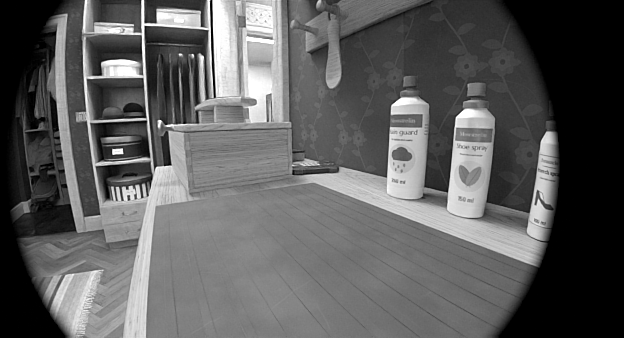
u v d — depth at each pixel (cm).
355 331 12.2
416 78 33.1
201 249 21.4
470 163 25.9
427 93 41.1
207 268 18.5
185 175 41.5
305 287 16.2
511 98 29.1
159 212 30.7
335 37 53.3
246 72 191.4
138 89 225.3
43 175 279.5
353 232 24.2
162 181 49.8
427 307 13.4
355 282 16.3
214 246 21.8
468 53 33.6
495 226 24.1
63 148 202.1
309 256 20.1
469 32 32.8
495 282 14.6
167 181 49.7
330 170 54.1
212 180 42.2
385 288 15.6
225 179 43.3
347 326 12.6
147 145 237.0
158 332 12.1
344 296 15.1
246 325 12.8
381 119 51.3
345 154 63.1
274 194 37.7
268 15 270.8
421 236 22.6
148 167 240.5
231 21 180.2
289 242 22.5
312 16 69.5
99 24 164.6
